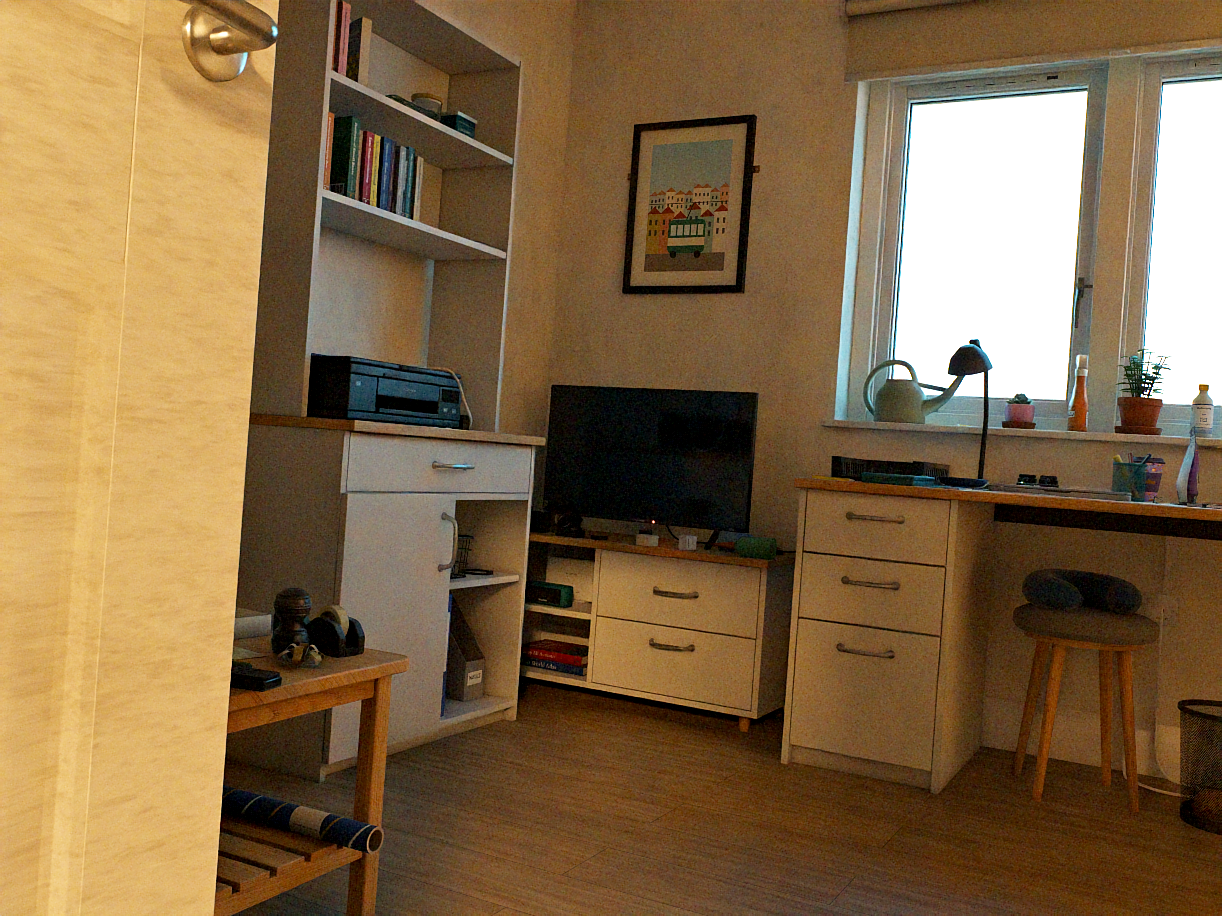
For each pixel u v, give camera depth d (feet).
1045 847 7.786
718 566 10.570
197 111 2.442
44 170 2.138
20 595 2.158
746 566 10.441
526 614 12.581
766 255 11.892
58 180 2.165
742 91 12.085
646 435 11.724
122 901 2.398
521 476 10.181
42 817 2.248
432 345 10.884
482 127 10.695
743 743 10.089
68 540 2.260
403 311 10.684
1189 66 10.532
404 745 9.071
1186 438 9.844
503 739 9.636
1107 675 9.411
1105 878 7.250
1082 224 10.961
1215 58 10.468
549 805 7.932
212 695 2.581
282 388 8.363
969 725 9.976
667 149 12.430
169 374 2.420
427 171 10.700
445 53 10.294
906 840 7.724
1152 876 7.351
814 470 11.566
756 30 12.033
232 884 4.996
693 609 10.675
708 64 12.284
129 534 2.356
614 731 10.192
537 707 10.924
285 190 8.417
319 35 8.310
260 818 5.728
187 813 2.538
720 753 9.685
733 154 12.059
